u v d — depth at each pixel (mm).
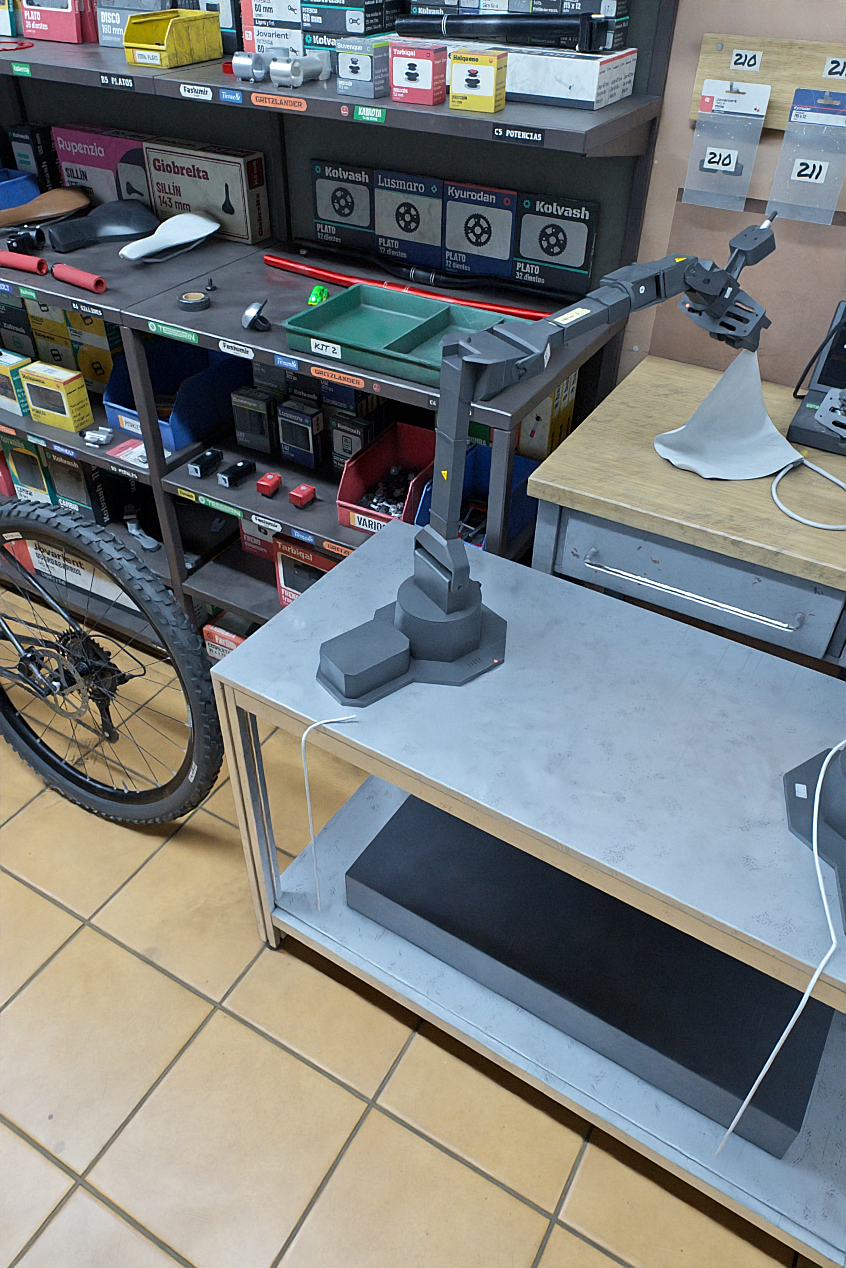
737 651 1334
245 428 2049
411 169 1804
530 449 1841
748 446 1470
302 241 1971
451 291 1795
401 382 1466
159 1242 1378
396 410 2100
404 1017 1654
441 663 1293
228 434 2122
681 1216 1411
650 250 1657
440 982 1547
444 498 1183
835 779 1062
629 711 1235
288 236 2027
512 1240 1384
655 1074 1395
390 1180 1446
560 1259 1365
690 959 1475
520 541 1754
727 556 1308
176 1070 1575
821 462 1439
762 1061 1348
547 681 1280
